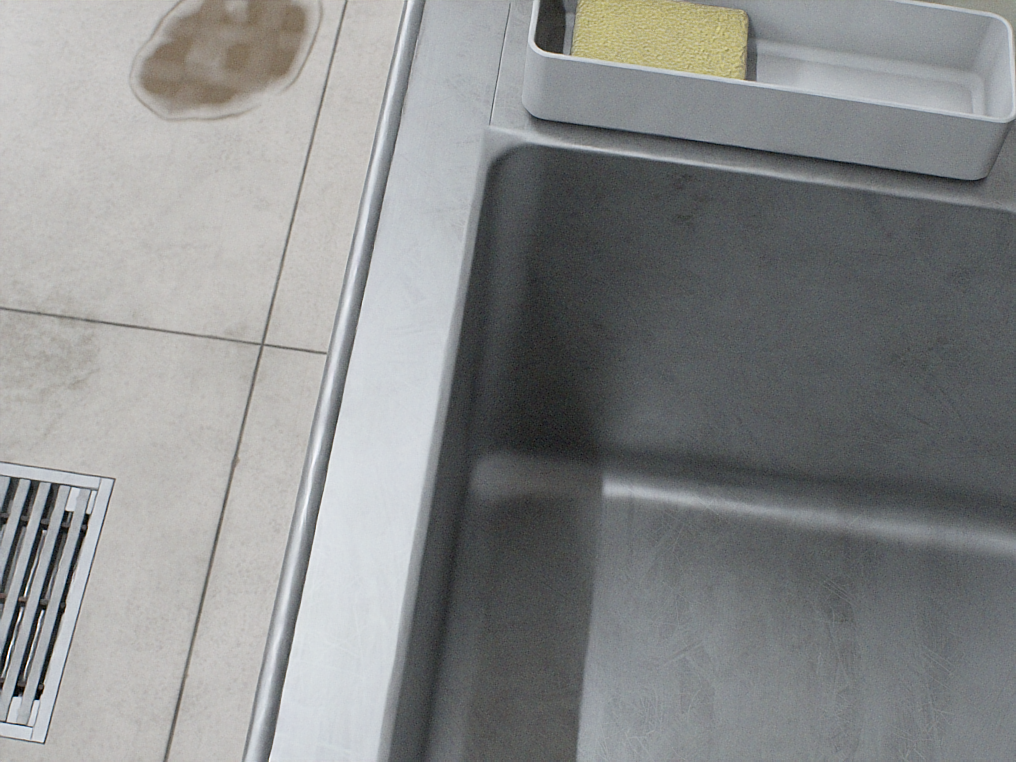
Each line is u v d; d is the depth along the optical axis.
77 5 2.158
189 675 1.695
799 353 1.062
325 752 0.738
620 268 1.011
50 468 1.808
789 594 1.177
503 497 1.200
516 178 0.944
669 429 1.158
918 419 1.109
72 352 1.885
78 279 1.936
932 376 1.065
